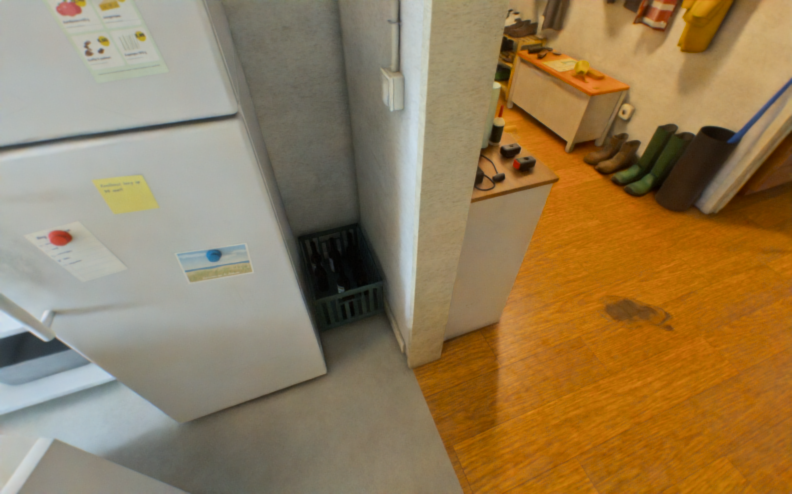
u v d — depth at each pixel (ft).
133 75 1.703
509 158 3.608
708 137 6.198
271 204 2.538
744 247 6.515
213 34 1.735
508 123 9.815
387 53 2.576
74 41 1.546
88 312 2.549
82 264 2.276
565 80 8.210
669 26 6.978
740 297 5.701
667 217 7.081
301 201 5.057
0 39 1.462
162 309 2.786
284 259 2.896
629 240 6.591
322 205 5.243
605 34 8.285
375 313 5.289
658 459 4.045
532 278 5.902
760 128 6.058
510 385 4.619
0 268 2.104
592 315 5.407
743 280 5.955
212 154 2.100
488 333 5.154
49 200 1.948
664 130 7.073
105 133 1.889
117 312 2.644
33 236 2.046
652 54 7.411
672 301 5.620
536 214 3.705
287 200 4.959
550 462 4.004
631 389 4.610
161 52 1.684
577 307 5.506
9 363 4.115
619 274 5.998
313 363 4.232
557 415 4.365
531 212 3.646
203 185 2.211
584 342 5.080
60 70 1.596
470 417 4.330
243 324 3.269
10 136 1.693
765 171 7.123
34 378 3.983
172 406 3.765
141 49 1.647
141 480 2.468
